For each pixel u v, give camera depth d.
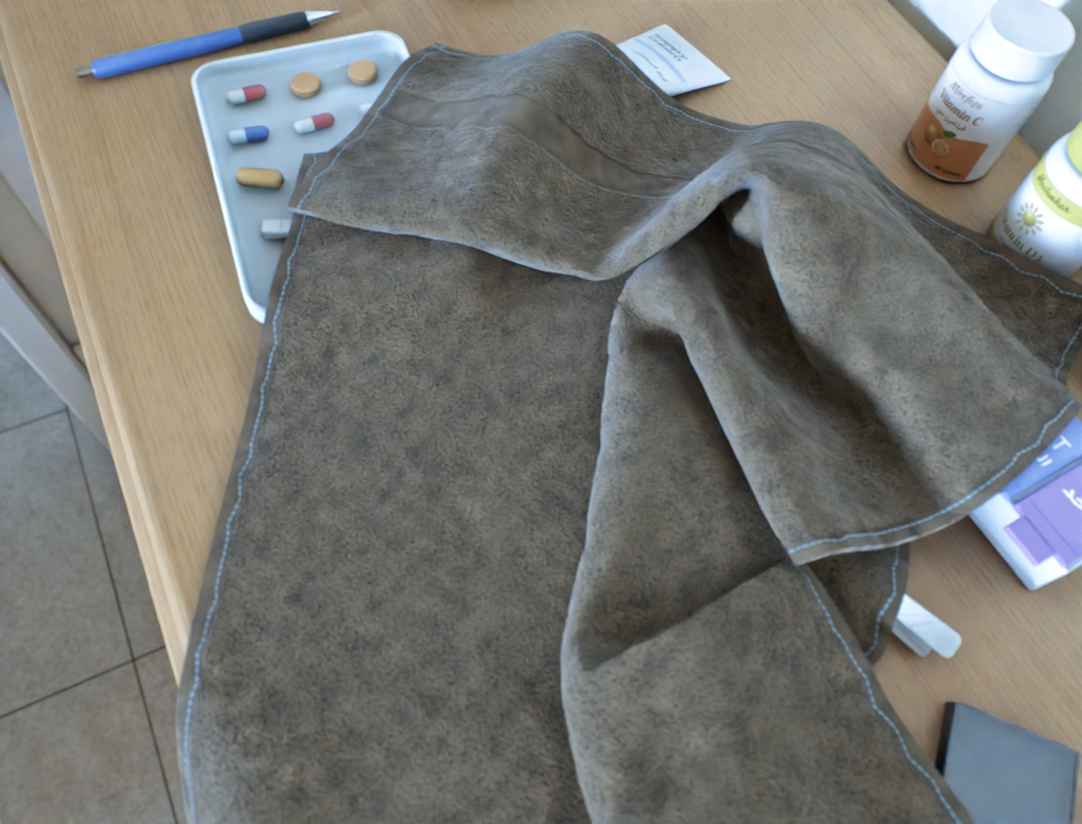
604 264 0.401
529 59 0.434
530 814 0.300
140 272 0.403
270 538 0.342
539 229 0.403
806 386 0.389
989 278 0.422
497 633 0.329
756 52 0.501
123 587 1.227
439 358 0.385
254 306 0.383
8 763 1.112
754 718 0.304
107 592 1.222
